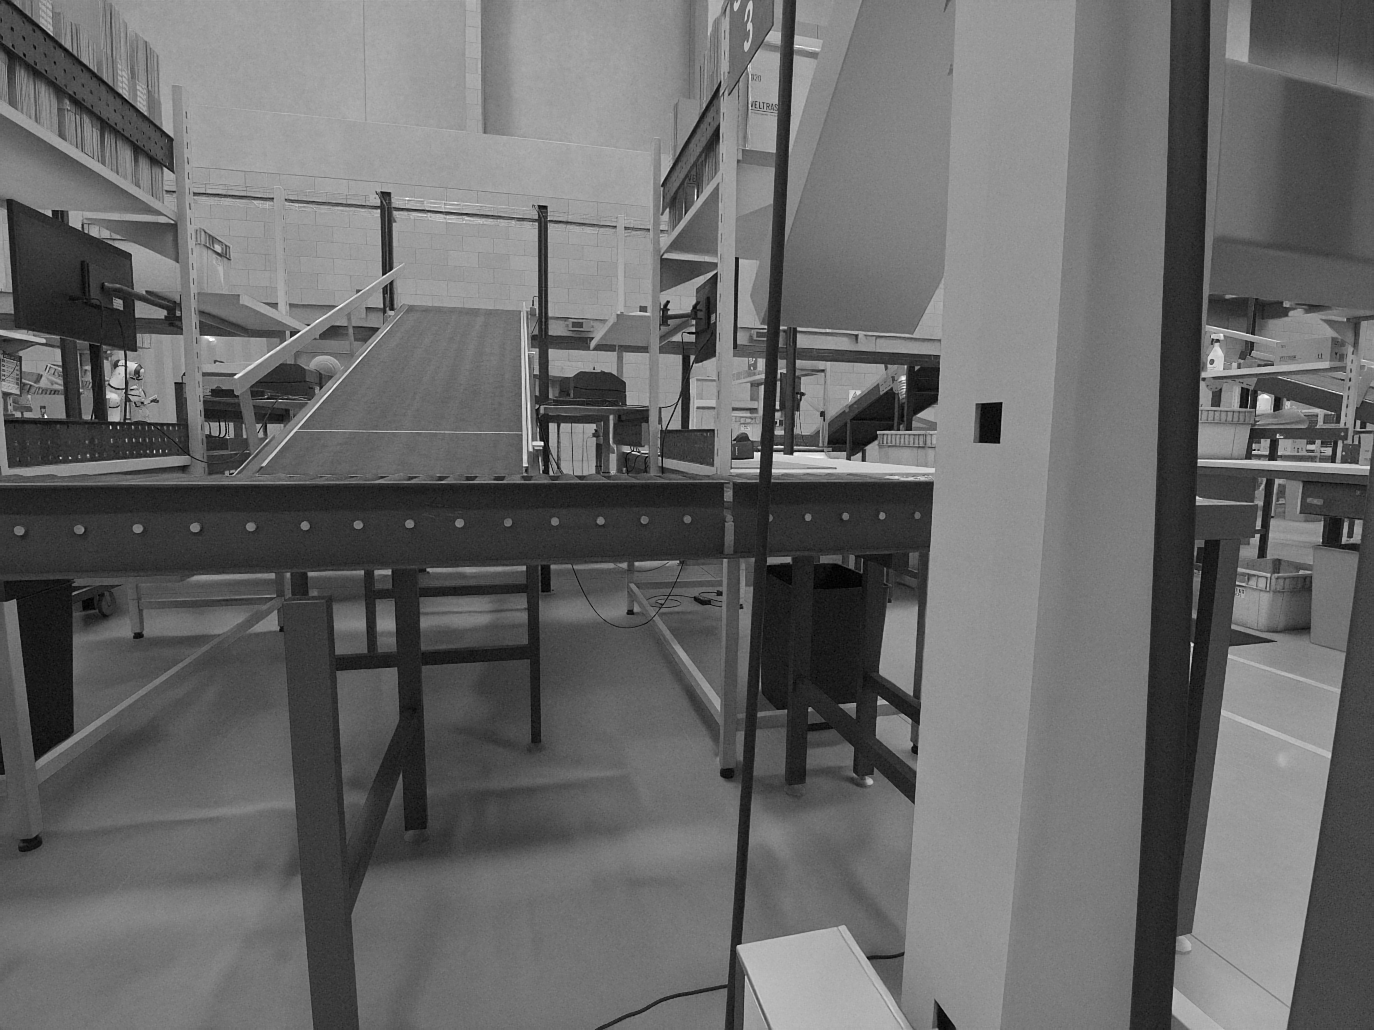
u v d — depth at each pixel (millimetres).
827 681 2247
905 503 1047
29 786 1515
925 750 228
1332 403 4143
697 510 965
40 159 1736
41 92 1567
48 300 1707
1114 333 174
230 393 2361
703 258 9698
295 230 8371
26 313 1650
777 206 292
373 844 1099
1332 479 3110
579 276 9299
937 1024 247
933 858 224
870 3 798
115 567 791
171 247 2221
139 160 2002
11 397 5195
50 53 1583
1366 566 154
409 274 8760
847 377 10467
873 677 1834
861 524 1032
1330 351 3674
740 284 9877
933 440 3950
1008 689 188
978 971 201
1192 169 132
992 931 195
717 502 971
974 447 202
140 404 6031
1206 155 133
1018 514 184
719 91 1845
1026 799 184
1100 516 179
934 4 810
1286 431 3969
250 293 8326
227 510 815
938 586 220
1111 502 179
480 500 889
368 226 8573
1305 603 3527
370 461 1652
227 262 3927
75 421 1695
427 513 874
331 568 830
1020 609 184
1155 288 175
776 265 295
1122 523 181
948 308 213
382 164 8530
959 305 207
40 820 1546
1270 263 197
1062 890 191
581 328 4025
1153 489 183
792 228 1021
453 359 2663
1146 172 171
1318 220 187
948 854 216
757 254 2663
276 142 8205
